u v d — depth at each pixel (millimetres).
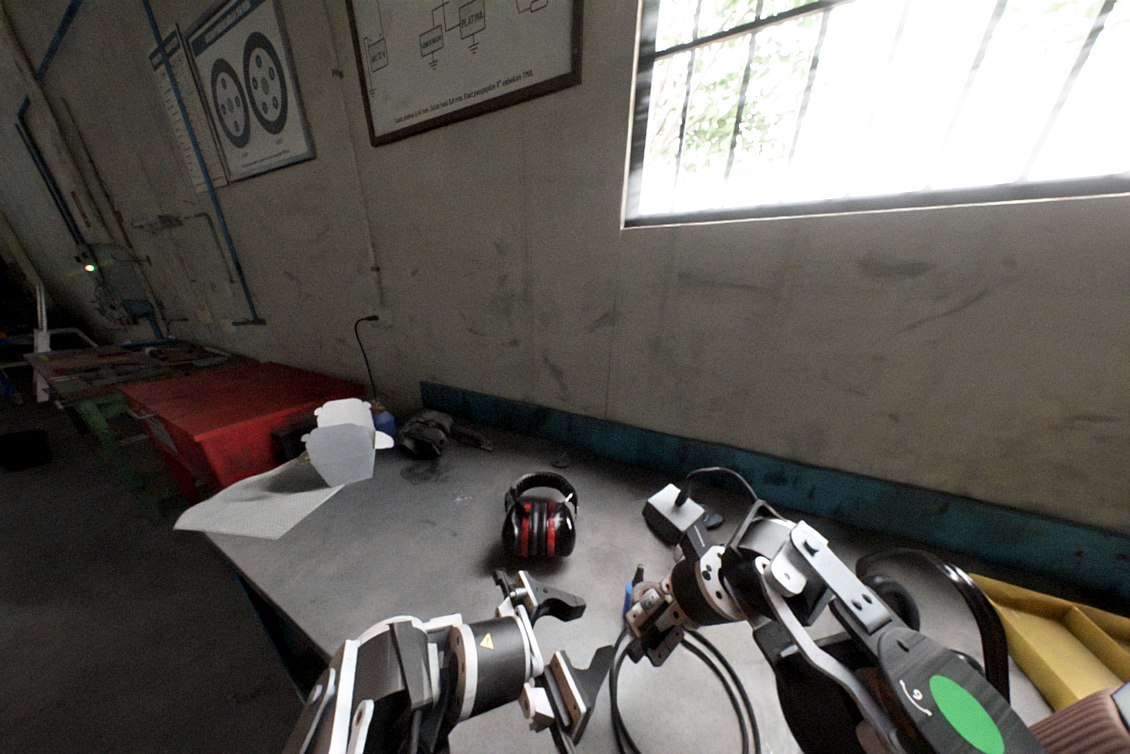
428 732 207
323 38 937
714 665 405
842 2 489
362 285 1234
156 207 1954
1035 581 535
